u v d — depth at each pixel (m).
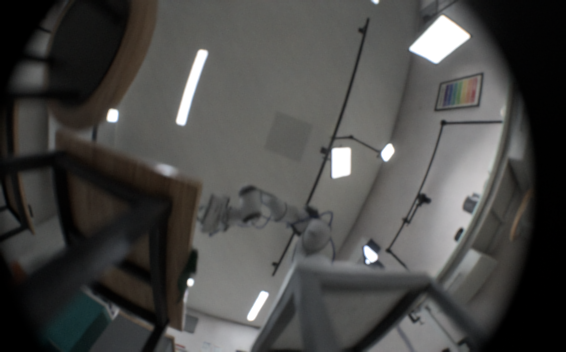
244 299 3.216
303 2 1.645
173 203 0.296
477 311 0.478
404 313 0.253
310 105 2.137
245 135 2.274
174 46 1.865
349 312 0.277
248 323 3.527
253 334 3.295
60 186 0.266
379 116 2.131
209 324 3.200
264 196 0.822
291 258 0.613
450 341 0.357
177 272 0.348
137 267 0.345
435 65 1.297
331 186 2.465
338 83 2.026
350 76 1.983
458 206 0.956
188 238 0.318
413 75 1.745
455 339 0.523
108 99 0.152
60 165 0.234
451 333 0.580
